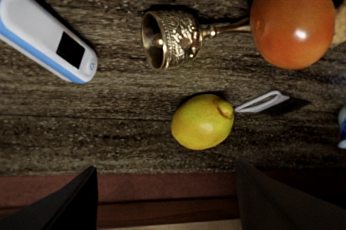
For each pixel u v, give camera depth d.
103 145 0.658
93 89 0.577
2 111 0.602
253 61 0.565
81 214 0.147
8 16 0.346
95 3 0.407
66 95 0.583
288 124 0.835
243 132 0.786
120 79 0.560
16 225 0.118
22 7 0.357
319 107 0.768
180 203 0.703
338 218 0.113
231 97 0.669
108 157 0.655
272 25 0.375
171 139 0.714
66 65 0.422
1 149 0.591
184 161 0.710
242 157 0.765
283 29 0.369
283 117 0.792
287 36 0.370
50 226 0.117
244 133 0.786
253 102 0.684
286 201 0.126
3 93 0.552
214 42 0.505
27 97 0.572
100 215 0.639
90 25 0.439
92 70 0.459
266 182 0.144
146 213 0.672
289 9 0.366
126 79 0.563
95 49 0.484
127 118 0.691
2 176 0.594
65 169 0.620
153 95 0.622
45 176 0.629
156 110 0.676
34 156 0.607
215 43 0.508
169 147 0.707
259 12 0.387
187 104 0.622
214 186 0.749
